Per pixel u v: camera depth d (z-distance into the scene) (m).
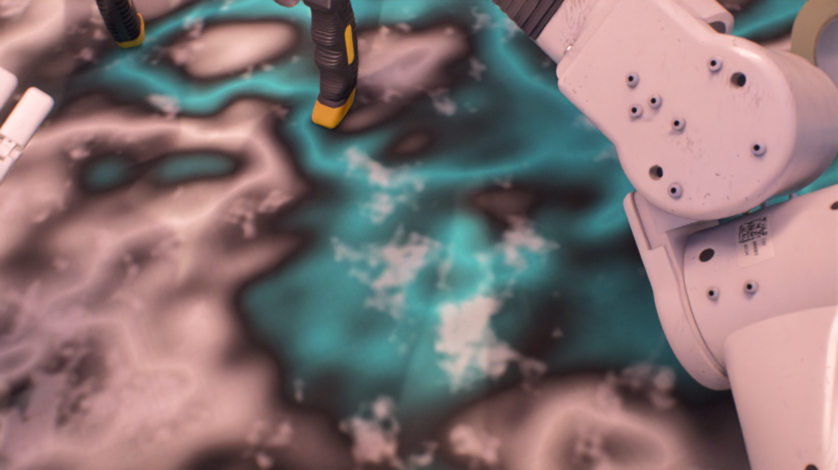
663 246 0.443
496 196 0.610
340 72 0.619
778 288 0.409
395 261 0.585
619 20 0.425
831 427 0.381
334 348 0.554
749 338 0.419
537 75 0.667
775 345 0.408
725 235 0.439
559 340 0.551
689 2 0.443
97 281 0.586
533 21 0.498
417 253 0.588
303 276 0.582
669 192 0.415
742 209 0.402
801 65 0.439
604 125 0.435
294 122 0.651
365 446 0.520
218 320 0.567
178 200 0.618
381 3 0.713
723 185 0.403
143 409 0.537
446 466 0.512
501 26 0.695
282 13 0.711
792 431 0.391
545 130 0.639
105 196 0.622
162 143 0.645
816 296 0.400
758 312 0.416
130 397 0.541
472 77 0.668
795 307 0.406
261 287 0.579
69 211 0.616
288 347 0.555
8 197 0.624
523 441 0.518
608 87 0.432
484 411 0.528
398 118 0.649
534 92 0.658
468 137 0.638
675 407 0.525
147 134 0.650
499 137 0.637
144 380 0.547
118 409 0.537
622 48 0.426
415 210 0.606
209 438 0.526
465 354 0.548
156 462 0.519
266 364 0.550
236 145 0.642
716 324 0.430
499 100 0.655
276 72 0.678
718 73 0.399
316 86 0.669
